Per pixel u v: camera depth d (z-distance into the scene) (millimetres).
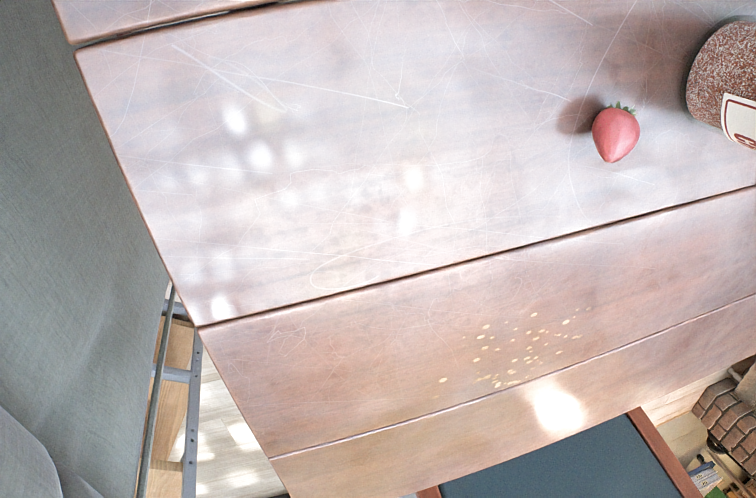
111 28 127
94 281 379
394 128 176
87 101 432
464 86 172
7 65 289
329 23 145
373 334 243
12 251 262
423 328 251
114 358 391
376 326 240
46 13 360
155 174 160
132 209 524
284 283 207
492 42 164
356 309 229
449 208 207
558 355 312
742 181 258
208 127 155
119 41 130
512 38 165
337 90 161
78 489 203
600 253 257
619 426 630
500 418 345
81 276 355
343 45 151
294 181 178
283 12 139
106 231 431
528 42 167
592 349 323
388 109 170
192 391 866
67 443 279
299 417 271
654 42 181
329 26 146
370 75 160
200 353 966
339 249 204
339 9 143
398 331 247
